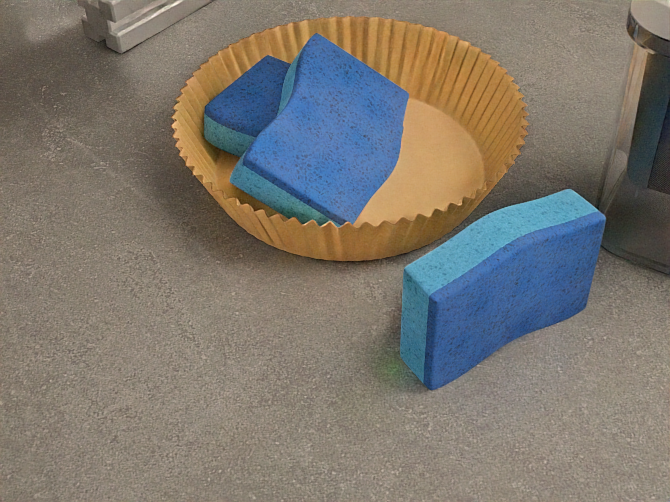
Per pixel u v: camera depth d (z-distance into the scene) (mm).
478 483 439
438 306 432
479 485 439
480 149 604
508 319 472
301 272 535
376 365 488
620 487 437
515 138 554
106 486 443
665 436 455
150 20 697
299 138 510
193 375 486
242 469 447
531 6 725
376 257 539
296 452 453
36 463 452
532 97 645
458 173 592
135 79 669
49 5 741
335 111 528
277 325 509
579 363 487
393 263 539
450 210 512
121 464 451
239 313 515
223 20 720
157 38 705
